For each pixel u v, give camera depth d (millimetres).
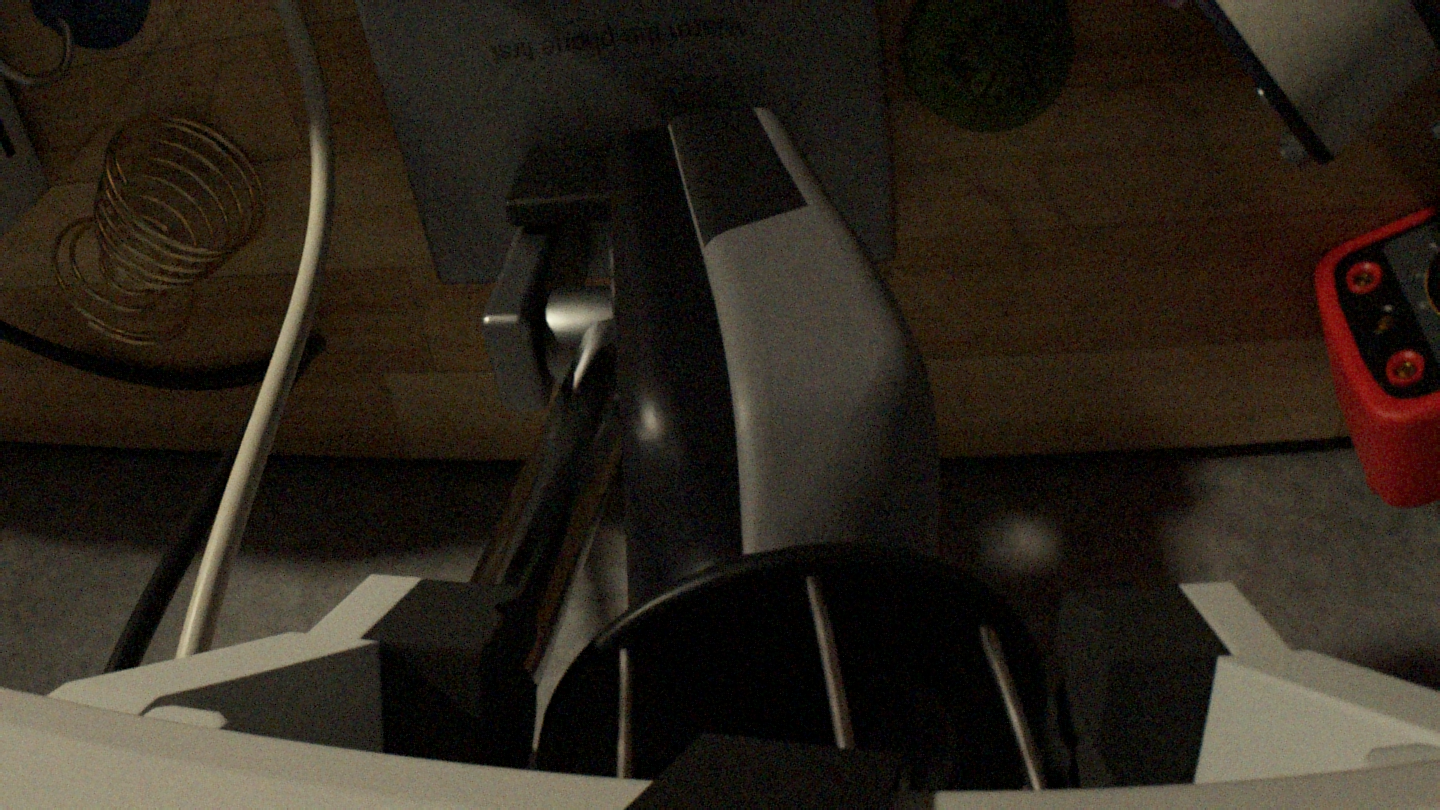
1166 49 216
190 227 368
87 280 418
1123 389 265
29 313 443
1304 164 171
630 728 80
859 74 242
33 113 384
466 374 368
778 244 121
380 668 84
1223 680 54
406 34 289
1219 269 234
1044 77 232
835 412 95
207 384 413
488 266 318
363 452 408
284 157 350
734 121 171
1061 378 274
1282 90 153
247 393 416
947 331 284
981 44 236
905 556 79
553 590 172
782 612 83
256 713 78
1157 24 214
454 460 401
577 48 271
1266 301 231
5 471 492
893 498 92
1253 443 258
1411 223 194
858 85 244
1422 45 134
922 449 93
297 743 53
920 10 240
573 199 266
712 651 86
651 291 122
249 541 402
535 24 272
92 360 432
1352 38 140
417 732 84
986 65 238
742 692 87
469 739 82
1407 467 170
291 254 371
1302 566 219
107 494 453
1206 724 55
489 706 82
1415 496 171
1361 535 214
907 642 80
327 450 415
